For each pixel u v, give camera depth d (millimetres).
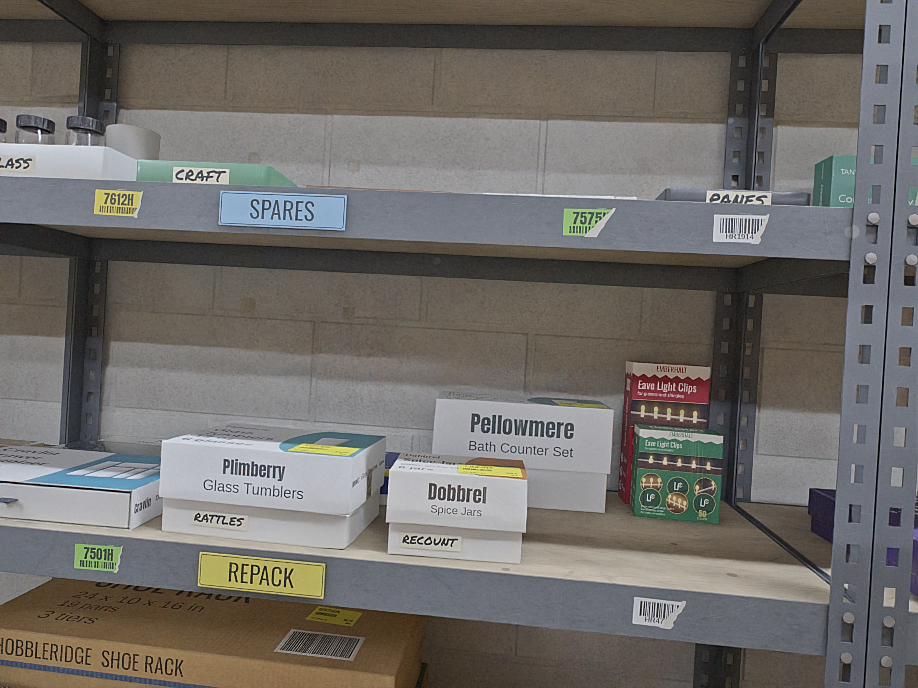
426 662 1203
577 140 1177
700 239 693
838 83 1133
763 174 1123
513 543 749
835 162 1005
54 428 1277
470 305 1196
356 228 730
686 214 695
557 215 708
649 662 1163
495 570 725
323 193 734
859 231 674
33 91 1286
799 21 1090
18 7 1207
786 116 1145
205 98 1248
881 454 672
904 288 670
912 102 669
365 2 1112
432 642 1202
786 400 1140
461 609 718
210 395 1246
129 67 1263
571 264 1152
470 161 1196
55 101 1282
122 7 1183
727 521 990
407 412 1208
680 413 1053
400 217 725
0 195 773
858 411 674
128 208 757
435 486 750
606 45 1147
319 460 761
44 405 1283
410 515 751
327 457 759
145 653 888
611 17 1114
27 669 915
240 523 777
